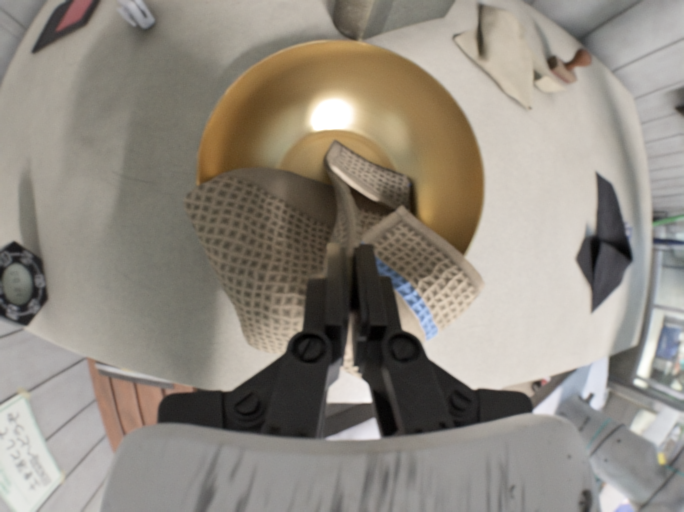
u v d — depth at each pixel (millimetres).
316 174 201
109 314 184
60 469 256
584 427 309
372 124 198
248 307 128
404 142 198
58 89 156
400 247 155
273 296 127
